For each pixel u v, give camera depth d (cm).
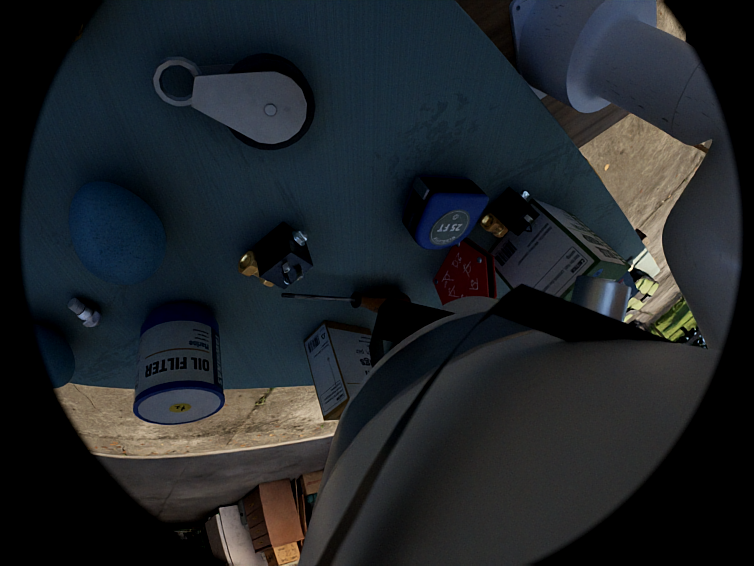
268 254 27.4
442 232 32.2
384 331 6.7
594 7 24.2
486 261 36.8
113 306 27.3
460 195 30.0
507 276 43.1
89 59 15.4
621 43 24.0
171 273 27.6
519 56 32.6
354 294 38.1
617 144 182.5
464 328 5.3
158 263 21.4
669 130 23.2
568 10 26.1
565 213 45.5
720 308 17.9
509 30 30.8
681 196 23.4
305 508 426.7
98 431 175.4
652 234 326.7
